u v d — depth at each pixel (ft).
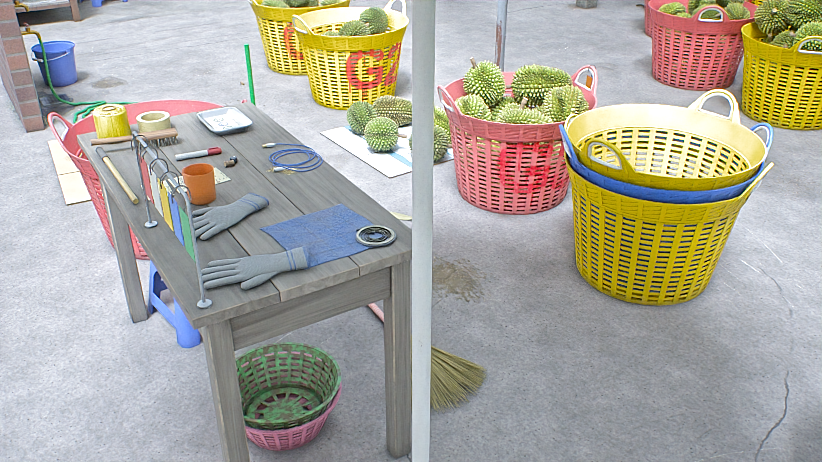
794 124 14.524
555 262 10.479
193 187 6.746
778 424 7.785
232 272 5.795
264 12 16.707
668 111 10.350
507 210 11.787
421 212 4.108
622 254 9.342
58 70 16.572
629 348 8.853
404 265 6.362
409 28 20.934
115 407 8.009
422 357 4.586
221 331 5.668
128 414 7.918
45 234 11.157
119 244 8.744
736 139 9.764
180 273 5.880
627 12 22.444
